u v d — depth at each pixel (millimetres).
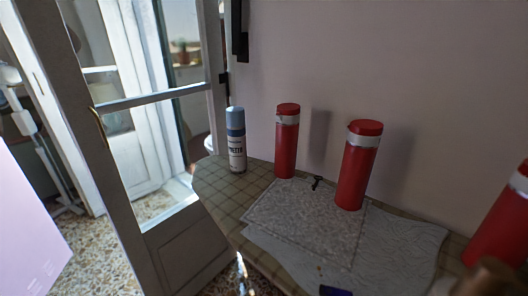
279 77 727
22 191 998
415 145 527
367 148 459
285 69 701
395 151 563
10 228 930
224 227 519
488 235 374
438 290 242
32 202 1043
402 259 431
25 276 978
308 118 706
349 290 383
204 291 1234
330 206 561
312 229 498
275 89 756
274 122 813
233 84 897
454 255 436
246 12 726
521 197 327
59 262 1173
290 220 524
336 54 578
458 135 466
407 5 449
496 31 382
